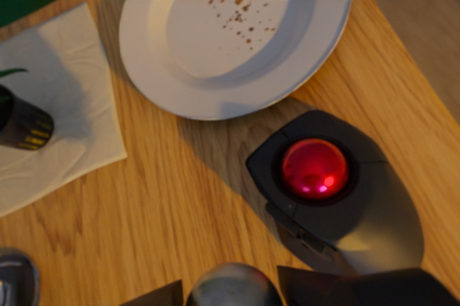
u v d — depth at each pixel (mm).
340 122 211
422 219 196
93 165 278
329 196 181
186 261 232
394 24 1002
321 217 173
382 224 172
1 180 304
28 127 273
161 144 265
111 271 247
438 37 953
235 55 262
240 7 273
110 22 320
